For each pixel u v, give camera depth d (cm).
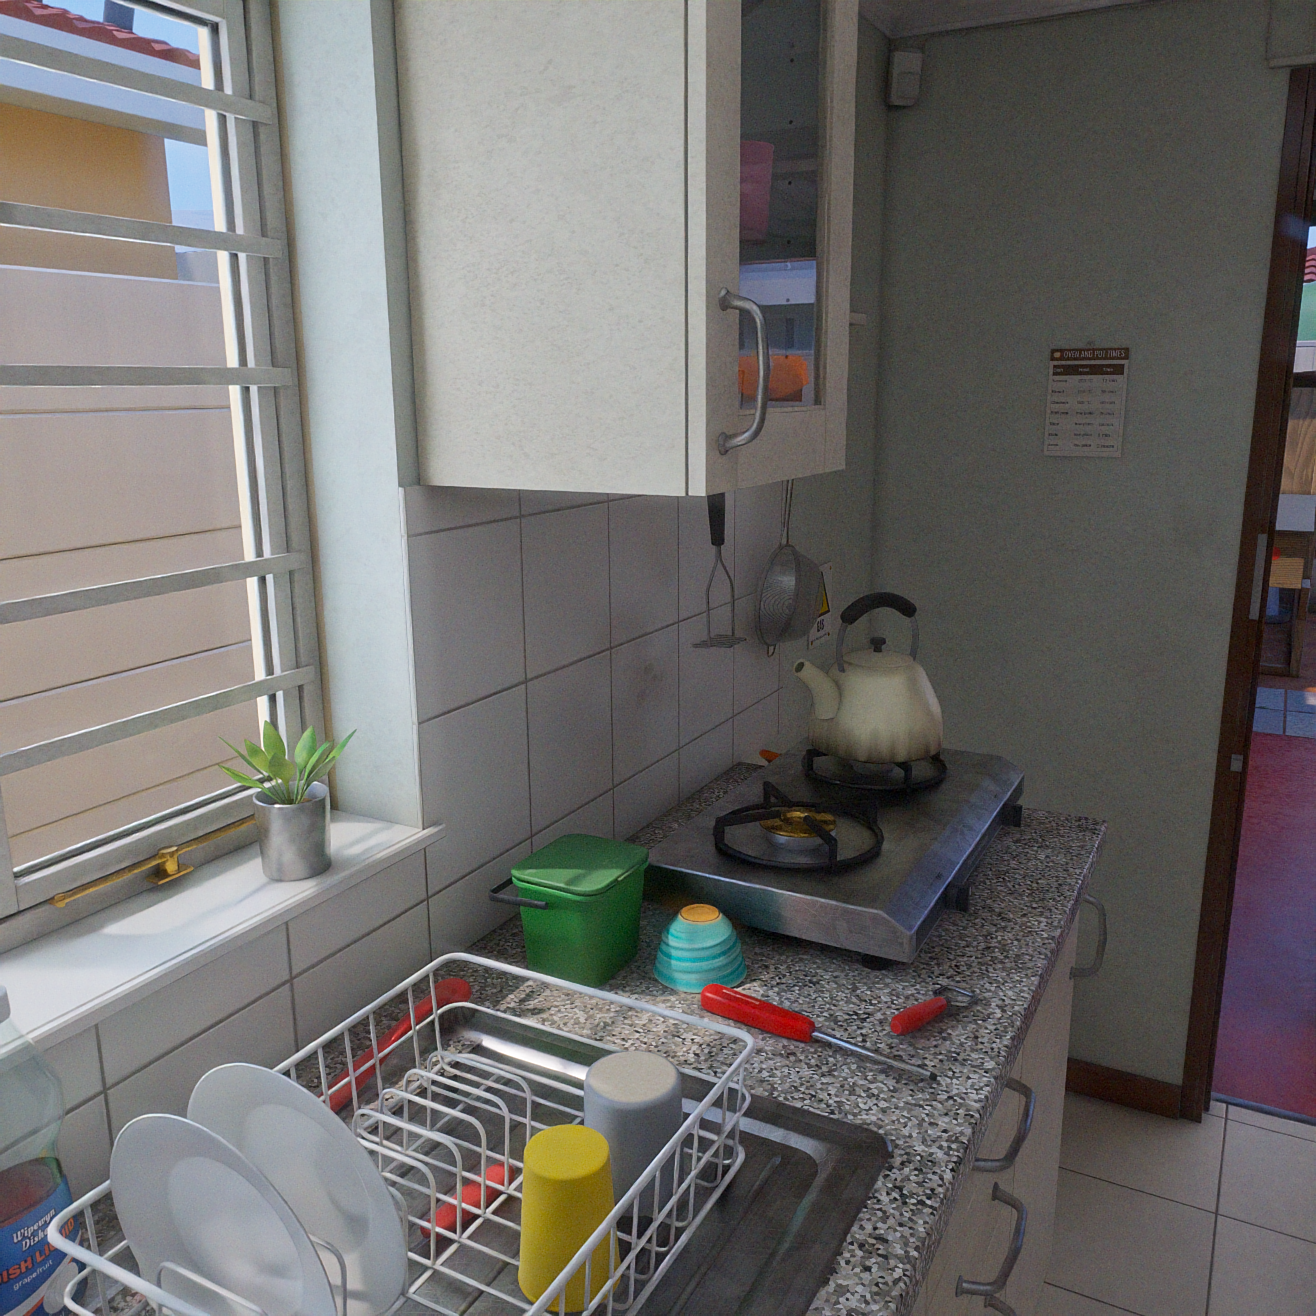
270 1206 68.8
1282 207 205.9
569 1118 103.6
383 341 114.0
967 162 229.9
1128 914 244.9
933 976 127.1
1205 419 219.0
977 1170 113.3
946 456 243.6
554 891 122.3
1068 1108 251.7
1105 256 221.5
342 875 113.0
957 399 240.2
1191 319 216.7
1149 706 234.3
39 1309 77.0
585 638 150.4
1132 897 243.8
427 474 118.7
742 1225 90.3
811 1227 89.1
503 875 139.2
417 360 116.3
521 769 140.3
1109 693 237.6
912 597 253.4
